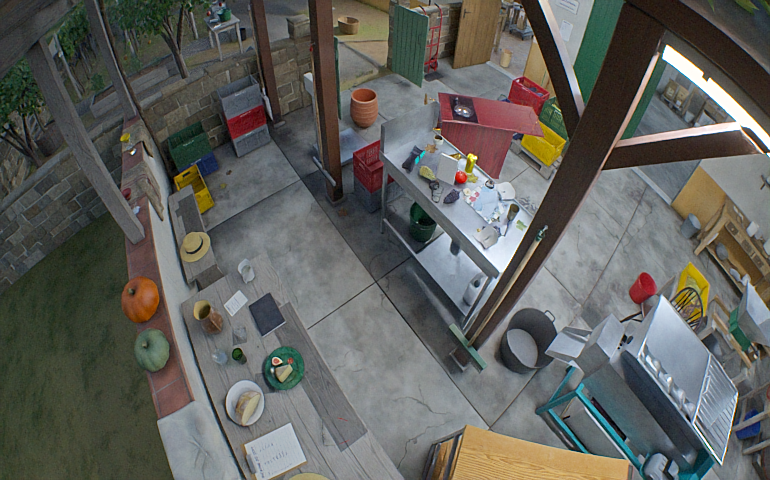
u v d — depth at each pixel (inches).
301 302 107.38
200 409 49.76
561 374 92.16
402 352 98.15
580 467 44.33
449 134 125.79
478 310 107.34
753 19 7.52
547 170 146.97
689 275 91.35
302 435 57.18
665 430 45.31
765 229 86.14
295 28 145.01
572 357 70.22
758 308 59.29
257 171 146.34
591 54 153.82
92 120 186.41
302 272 114.56
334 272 115.12
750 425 54.65
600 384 61.09
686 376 47.70
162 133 131.25
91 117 189.69
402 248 122.40
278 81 159.61
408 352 98.19
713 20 10.93
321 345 98.57
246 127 145.15
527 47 267.94
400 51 191.48
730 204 101.99
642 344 48.44
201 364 64.03
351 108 160.29
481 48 218.09
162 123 128.26
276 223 127.74
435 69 212.73
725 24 9.94
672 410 46.41
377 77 204.74
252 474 51.05
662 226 134.63
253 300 75.07
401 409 87.27
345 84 197.76
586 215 136.51
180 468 41.90
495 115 123.84
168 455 42.84
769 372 72.44
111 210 61.03
